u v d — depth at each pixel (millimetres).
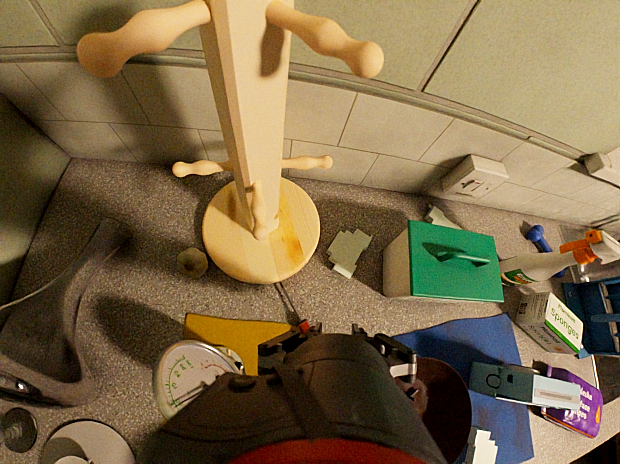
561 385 265
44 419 229
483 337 403
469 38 201
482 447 311
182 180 402
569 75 215
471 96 266
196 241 369
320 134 340
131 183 380
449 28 195
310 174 439
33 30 173
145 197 377
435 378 340
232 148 188
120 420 255
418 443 52
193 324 322
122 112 286
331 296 380
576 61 198
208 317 330
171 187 393
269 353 178
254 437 53
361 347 127
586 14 154
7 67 197
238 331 332
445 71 239
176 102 279
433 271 307
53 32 182
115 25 187
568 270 521
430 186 461
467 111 292
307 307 366
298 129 331
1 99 230
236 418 65
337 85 266
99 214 349
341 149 370
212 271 357
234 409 70
